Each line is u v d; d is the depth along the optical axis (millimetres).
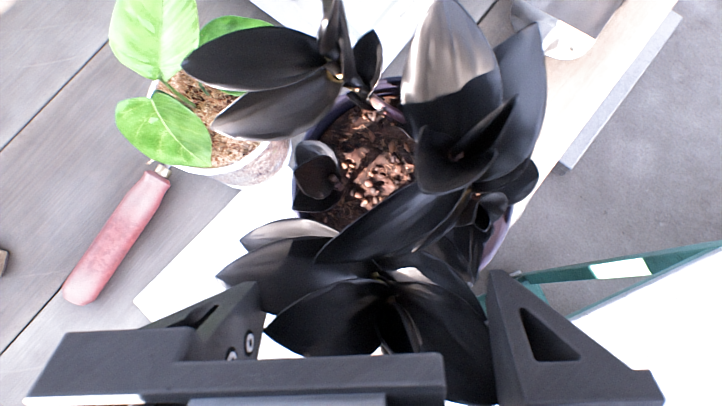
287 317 135
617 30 508
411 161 217
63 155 498
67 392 92
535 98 140
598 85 495
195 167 373
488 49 120
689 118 1378
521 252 1312
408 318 141
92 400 93
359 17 452
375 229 153
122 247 452
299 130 175
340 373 90
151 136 322
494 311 137
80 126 504
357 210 216
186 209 481
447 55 122
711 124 1372
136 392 91
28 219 484
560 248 1311
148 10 305
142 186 456
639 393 106
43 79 517
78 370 96
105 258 444
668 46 1427
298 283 159
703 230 1309
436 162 117
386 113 204
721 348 427
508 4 518
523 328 123
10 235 481
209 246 472
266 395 90
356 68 189
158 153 336
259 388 89
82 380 94
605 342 431
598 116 1273
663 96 1395
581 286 1288
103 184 490
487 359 147
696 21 1442
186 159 351
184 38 303
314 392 89
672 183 1340
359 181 216
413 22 473
